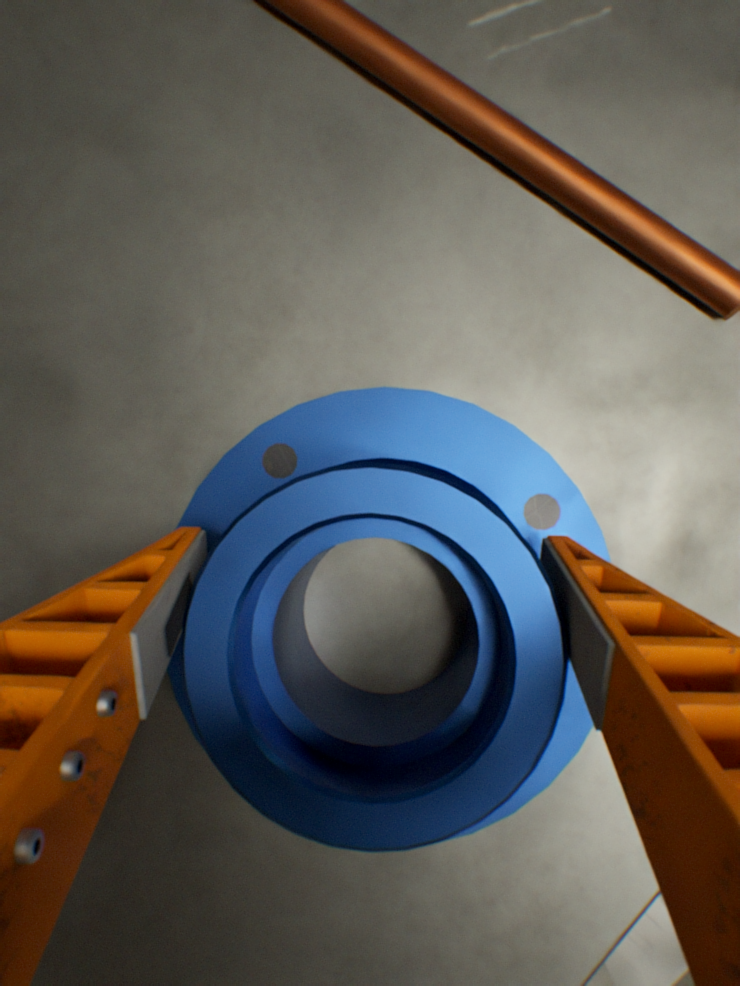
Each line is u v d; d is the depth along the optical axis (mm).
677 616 111
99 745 91
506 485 161
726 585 165
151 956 175
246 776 123
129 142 178
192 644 124
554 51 170
